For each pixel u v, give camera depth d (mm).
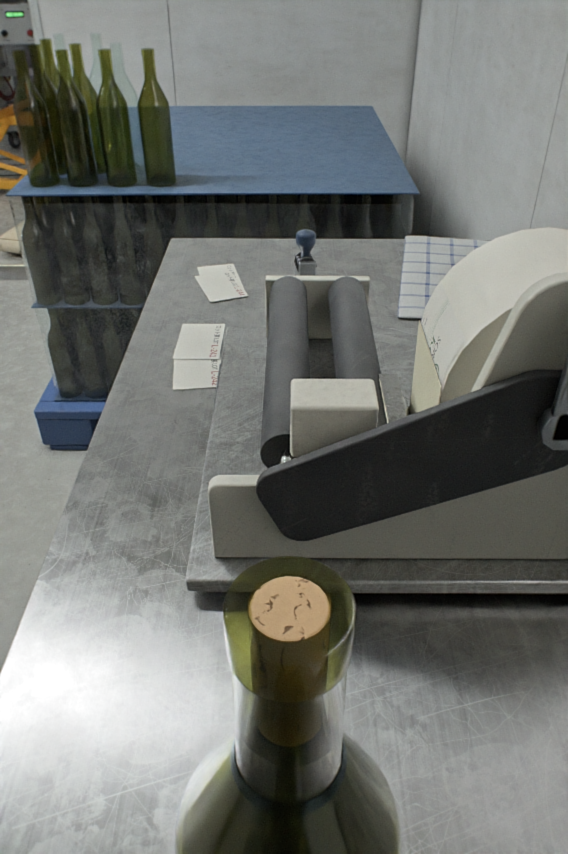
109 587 537
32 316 2769
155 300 953
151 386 773
